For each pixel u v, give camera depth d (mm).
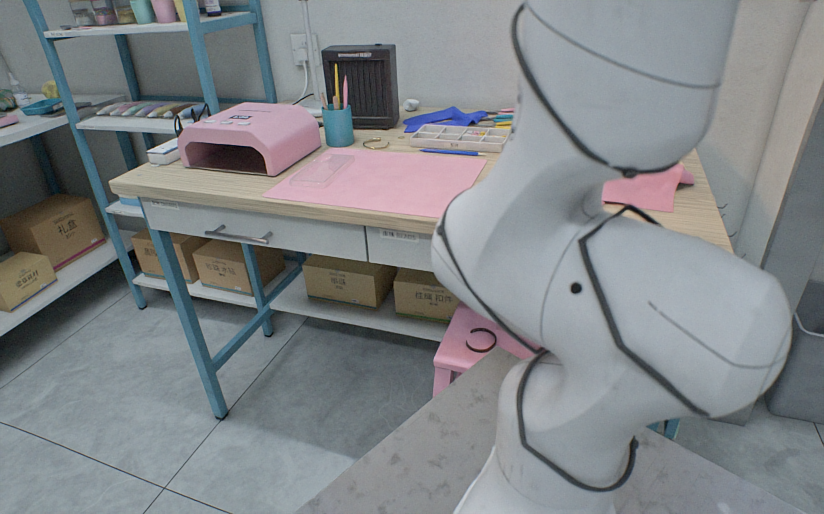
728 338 265
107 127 1511
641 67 236
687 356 275
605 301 294
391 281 1606
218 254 1720
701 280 280
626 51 234
